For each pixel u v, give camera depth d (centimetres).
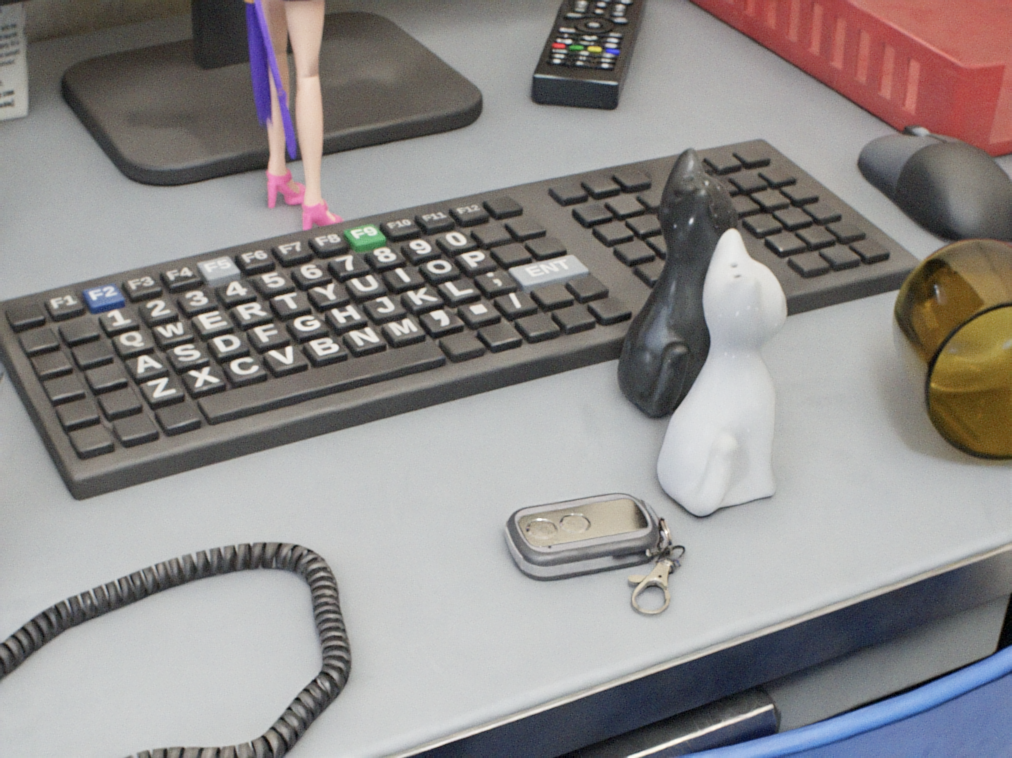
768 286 66.2
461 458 74.4
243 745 59.3
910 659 76.5
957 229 90.6
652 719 66.5
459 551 69.5
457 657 64.6
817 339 83.0
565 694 63.8
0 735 60.6
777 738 53.1
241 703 62.4
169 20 113.0
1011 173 98.8
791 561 69.7
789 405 78.4
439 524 70.8
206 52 102.0
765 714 70.2
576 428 76.4
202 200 92.3
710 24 114.8
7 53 97.5
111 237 88.9
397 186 94.0
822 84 107.5
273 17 84.0
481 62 108.0
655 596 67.7
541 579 68.0
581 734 65.0
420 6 115.5
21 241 88.5
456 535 70.3
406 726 61.8
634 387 76.8
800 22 107.0
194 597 66.8
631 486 73.2
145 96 99.7
